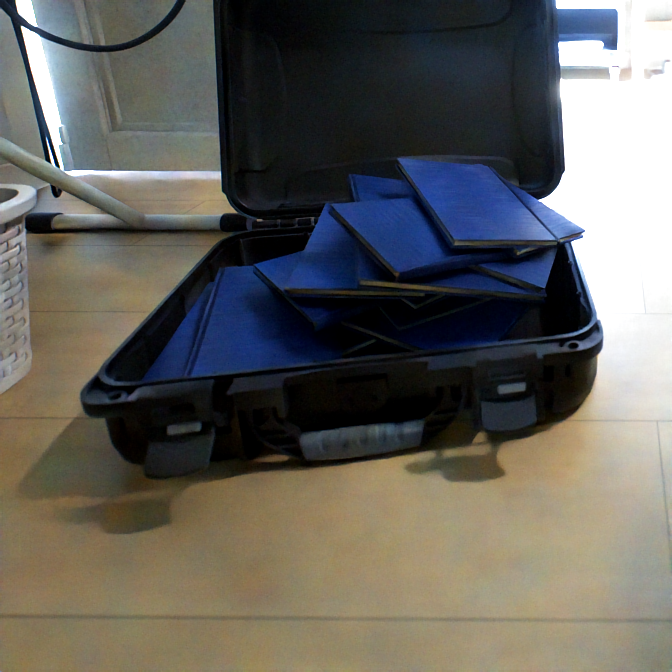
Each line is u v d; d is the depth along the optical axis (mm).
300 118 899
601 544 483
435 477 545
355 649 410
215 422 504
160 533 492
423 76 930
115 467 556
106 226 1027
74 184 894
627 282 874
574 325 726
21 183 1181
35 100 1071
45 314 796
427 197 682
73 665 400
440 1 932
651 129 1659
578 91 2136
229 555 474
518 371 543
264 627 423
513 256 659
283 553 476
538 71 955
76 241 1002
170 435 498
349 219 621
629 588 449
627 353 717
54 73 1250
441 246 632
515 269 661
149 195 1197
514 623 426
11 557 473
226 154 837
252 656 405
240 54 868
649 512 511
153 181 1272
